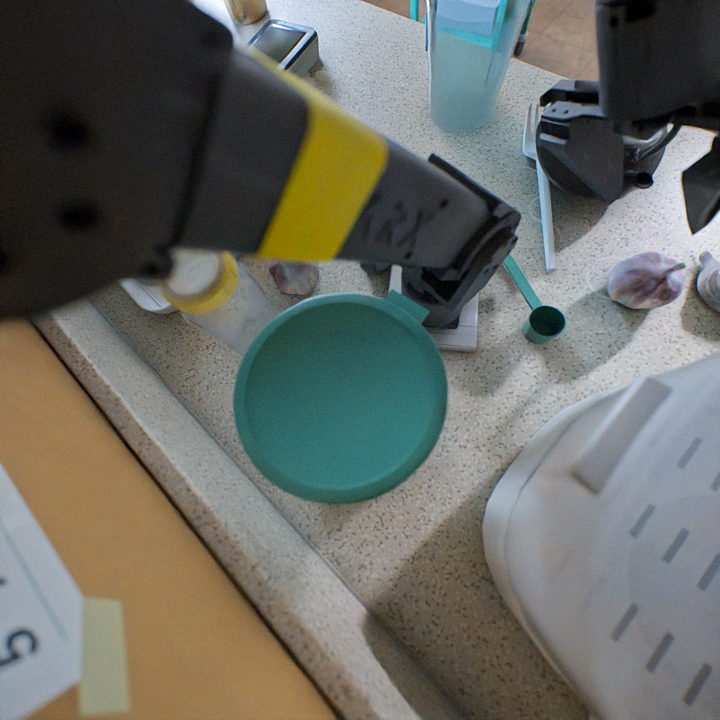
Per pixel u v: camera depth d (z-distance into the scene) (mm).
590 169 274
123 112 51
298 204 107
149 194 62
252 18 574
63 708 111
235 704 156
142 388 330
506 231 242
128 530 196
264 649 198
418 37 514
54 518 166
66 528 167
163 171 61
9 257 57
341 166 107
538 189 402
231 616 200
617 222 375
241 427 224
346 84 504
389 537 309
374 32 532
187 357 396
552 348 342
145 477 251
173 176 62
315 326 241
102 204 58
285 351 238
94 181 55
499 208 216
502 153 425
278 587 221
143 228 65
